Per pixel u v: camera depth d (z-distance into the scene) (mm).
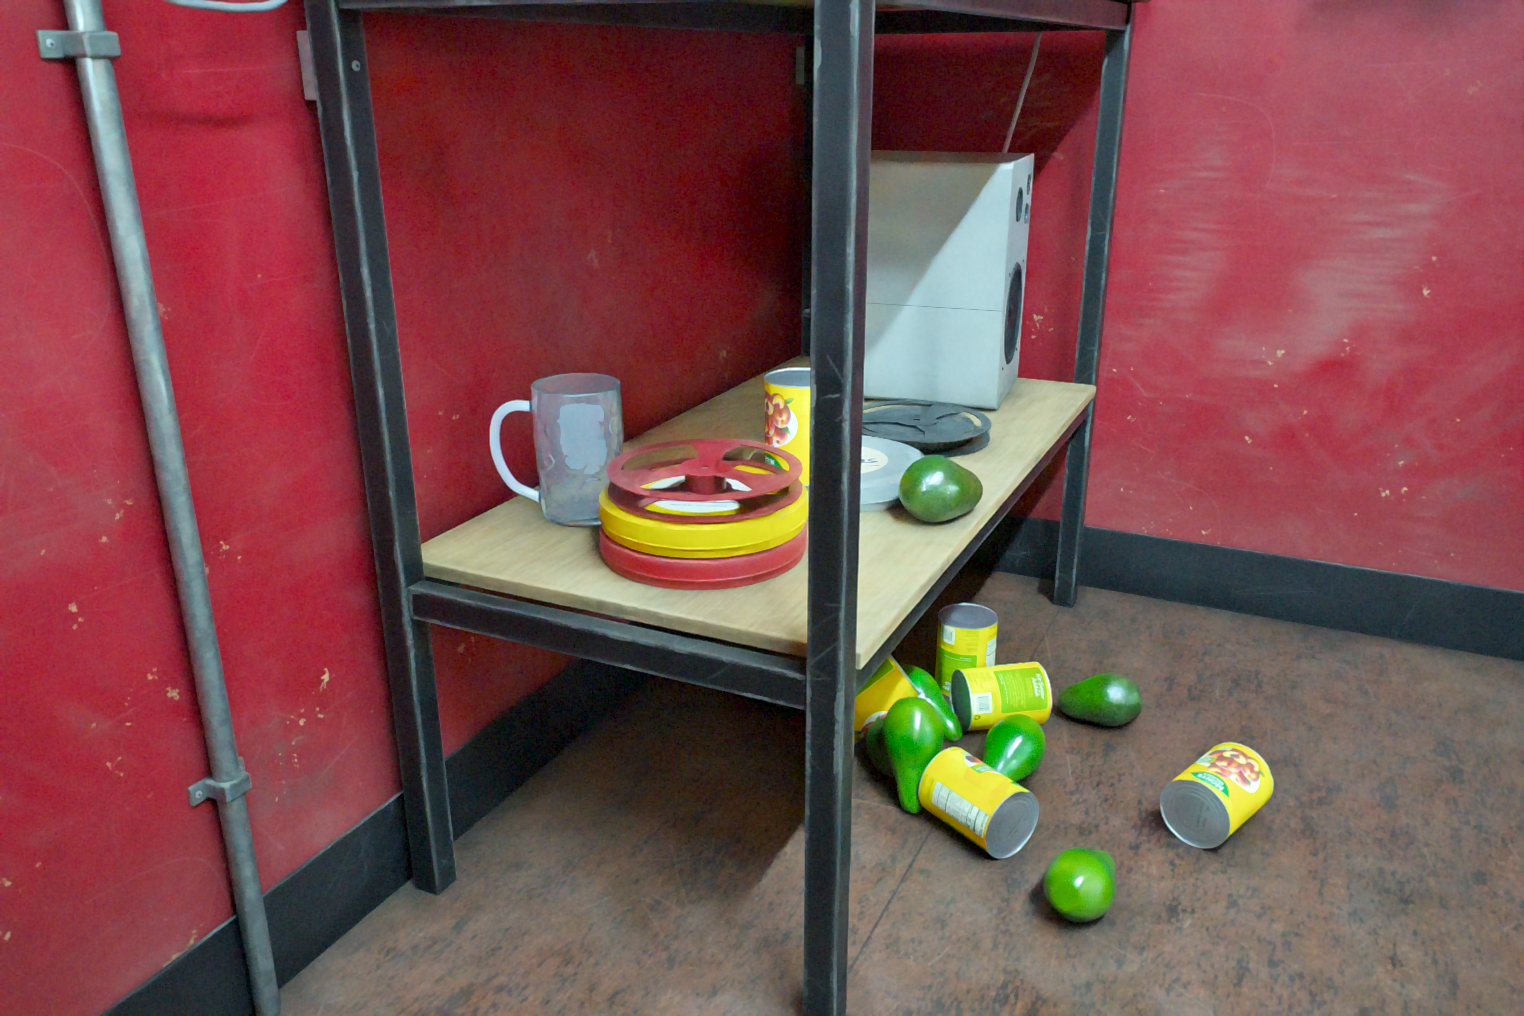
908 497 1150
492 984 1071
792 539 1066
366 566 1090
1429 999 1055
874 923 1145
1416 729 1479
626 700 1548
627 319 1428
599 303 1369
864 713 1405
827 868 959
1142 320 1723
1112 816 1308
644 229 1432
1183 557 1802
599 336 1379
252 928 1002
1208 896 1183
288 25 925
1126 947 1115
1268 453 1706
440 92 1085
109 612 861
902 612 1000
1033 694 1448
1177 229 1665
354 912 1140
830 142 769
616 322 1407
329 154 948
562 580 1049
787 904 1172
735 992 1061
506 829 1288
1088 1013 1038
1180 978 1077
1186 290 1685
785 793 1350
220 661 928
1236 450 1724
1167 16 1588
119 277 816
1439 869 1223
